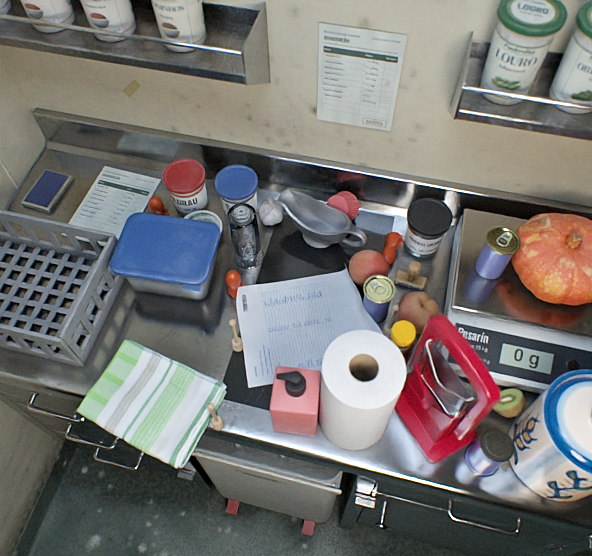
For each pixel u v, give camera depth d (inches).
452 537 56.49
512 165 43.42
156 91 46.33
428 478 38.27
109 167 53.11
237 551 68.32
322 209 47.70
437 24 35.31
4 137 49.65
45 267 47.11
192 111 47.22
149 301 45.72
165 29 35.96
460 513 46.61
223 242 48.59
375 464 38.80
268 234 48.94
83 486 72.52
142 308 45.40
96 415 40.23
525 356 40.25
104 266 42.85
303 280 46.40
